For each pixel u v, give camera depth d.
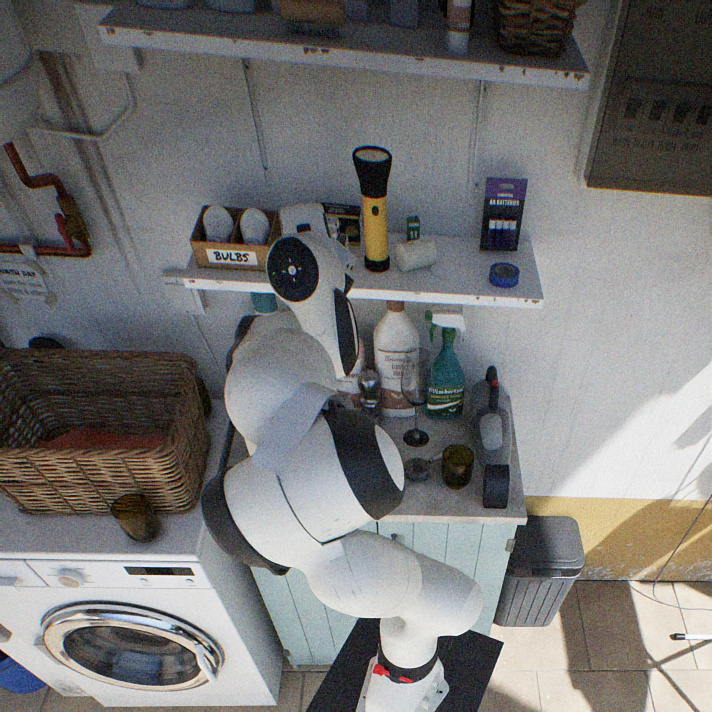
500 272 1.113
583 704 2.037
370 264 1.077
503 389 1.404
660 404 1.584
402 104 1.000
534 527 1.890
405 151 1.059
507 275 1.086
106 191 1.094
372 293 1.063
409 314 1.330
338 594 0.591
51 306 1.275
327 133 1.031
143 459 1.089
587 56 0.956
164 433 1.356
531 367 1.465
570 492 1.877
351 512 0.536
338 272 0.797
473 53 0.811
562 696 2.047
